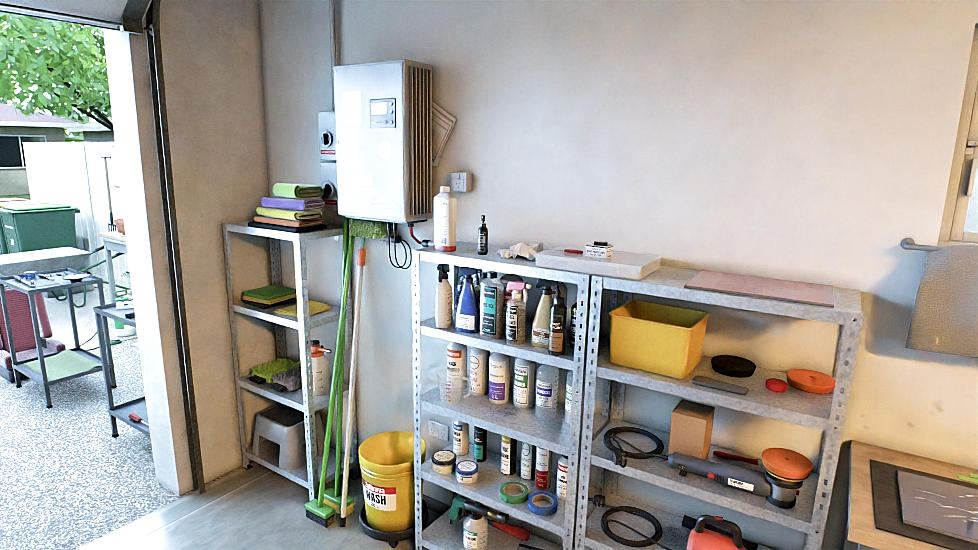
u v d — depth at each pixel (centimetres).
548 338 193.8
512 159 218.5
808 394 160.7
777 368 178.6
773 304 148.1
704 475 170.6
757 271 177.1
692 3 173.9
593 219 204.5
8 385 404.9
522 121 213.3
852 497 140.5
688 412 180.5
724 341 186.4
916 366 157.8
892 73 149.5
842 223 162.1
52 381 370.9
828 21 155.4
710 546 172.6
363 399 290.5
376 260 268.1
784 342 176.2
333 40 254.4
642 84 186.6
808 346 172.6
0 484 285.3
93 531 253.0
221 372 293.5
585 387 183.0
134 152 247.7
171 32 249.1
